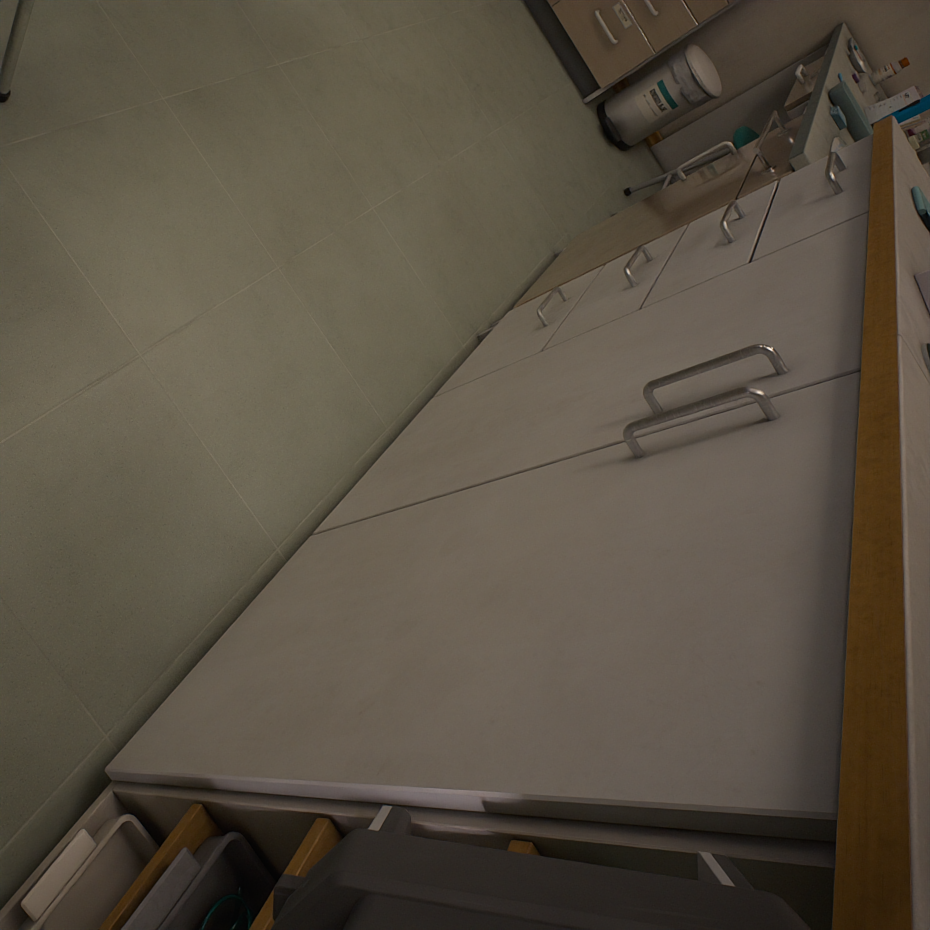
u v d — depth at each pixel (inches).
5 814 35.22
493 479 37.42
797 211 45.80
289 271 60.66
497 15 106.74
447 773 20.71
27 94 50.51
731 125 120.42
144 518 45.00
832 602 17.93
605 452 32.42
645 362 38.90
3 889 34.15
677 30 104.63
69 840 32.31
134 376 48.03
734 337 34.93
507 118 96.79
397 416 62.75
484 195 85.69
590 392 39.85
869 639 15.78
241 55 66.60
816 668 16.58
